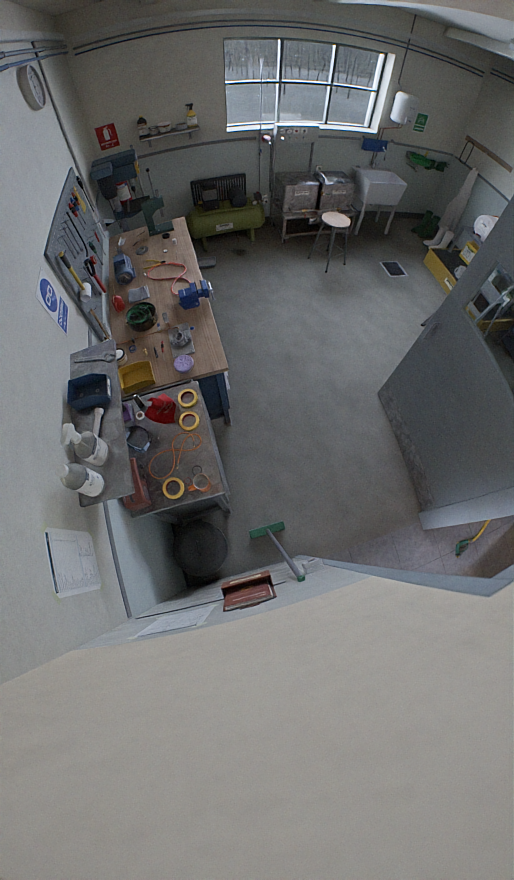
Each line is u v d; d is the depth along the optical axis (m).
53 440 0.946
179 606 1.240
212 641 0.577
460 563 2.380
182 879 0.064
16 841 0.065
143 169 2.323
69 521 0.925
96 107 1.466
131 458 1.478
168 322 1.813
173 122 1.899
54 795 0.126
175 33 0.963
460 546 2.421
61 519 0.878
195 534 1.924
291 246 3.356
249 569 2.371
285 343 2.930
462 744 0.123
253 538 2.438
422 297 3.184
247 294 3.105
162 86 1.479
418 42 1.041
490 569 2.358
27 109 0.634
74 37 0.693
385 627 0.387
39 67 0.580
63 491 0.938
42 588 0.674
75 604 0.799
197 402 1.707
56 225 1.098
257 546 2.421
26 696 0.350
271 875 0.066
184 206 2.944
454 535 2.448
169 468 1.604
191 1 0.678
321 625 0.497
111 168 1.680
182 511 2.139
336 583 0.831
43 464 0.852
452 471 1.973
